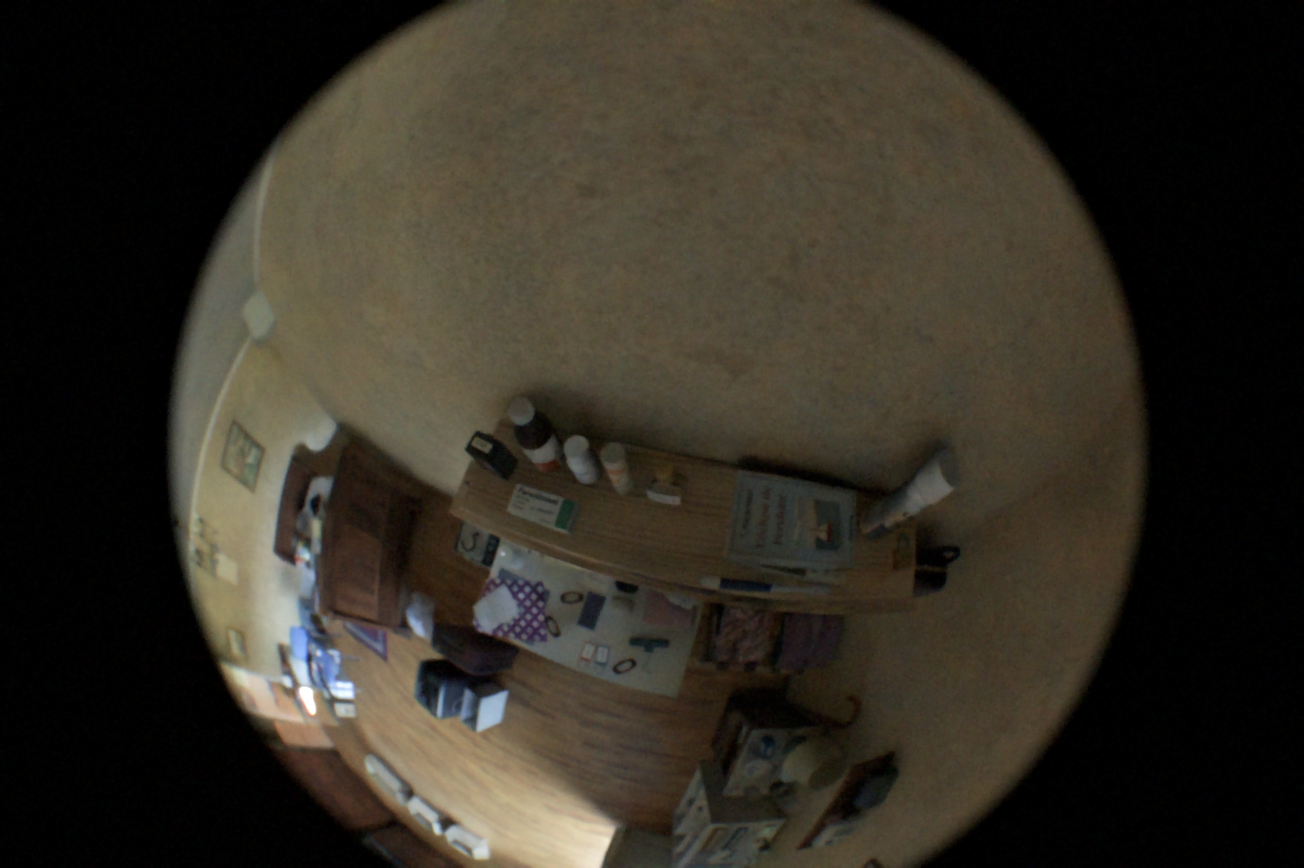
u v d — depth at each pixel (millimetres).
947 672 296
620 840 473
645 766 1061
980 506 340
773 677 1359
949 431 248
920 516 446
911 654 500
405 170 103
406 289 266
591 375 364
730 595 639
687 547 403
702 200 159
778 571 353
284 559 785
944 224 84
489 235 203
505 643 1440
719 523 417
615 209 177
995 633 196
